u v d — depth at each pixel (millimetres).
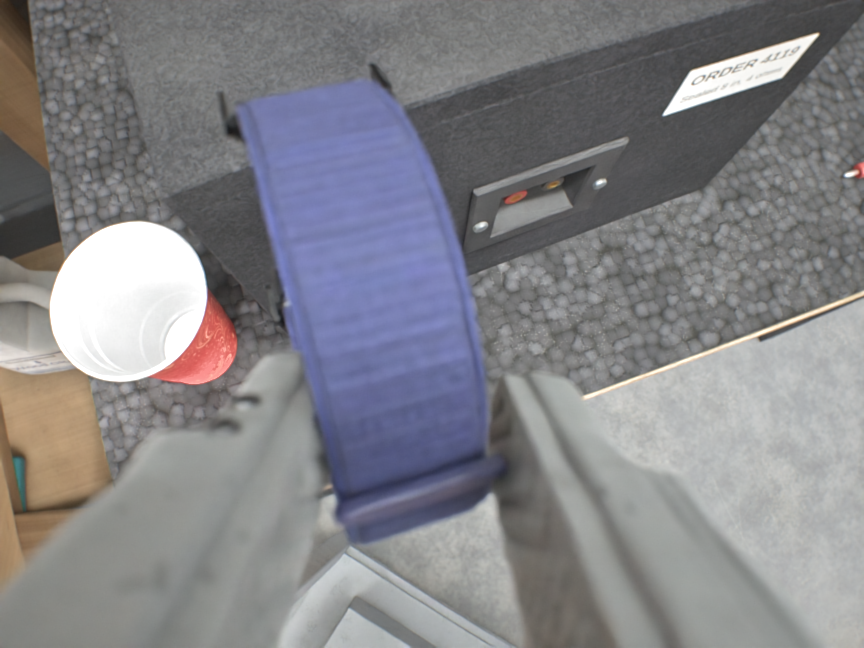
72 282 311
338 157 69
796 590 1132
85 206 428
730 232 430
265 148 70
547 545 58
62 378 961
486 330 413
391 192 68
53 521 459
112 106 446
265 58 206
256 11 210
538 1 212
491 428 96
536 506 64
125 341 359
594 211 390
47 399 954
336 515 71
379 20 210
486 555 1143
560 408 79
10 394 954
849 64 465
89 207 428
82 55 455
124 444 393
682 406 1207
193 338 307
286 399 73
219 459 55
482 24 210
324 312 65
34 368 915
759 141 447
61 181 432
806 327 1246
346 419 68
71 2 467
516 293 418
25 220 1120
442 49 207
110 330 344
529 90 220
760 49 254
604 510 54
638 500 55
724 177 440
